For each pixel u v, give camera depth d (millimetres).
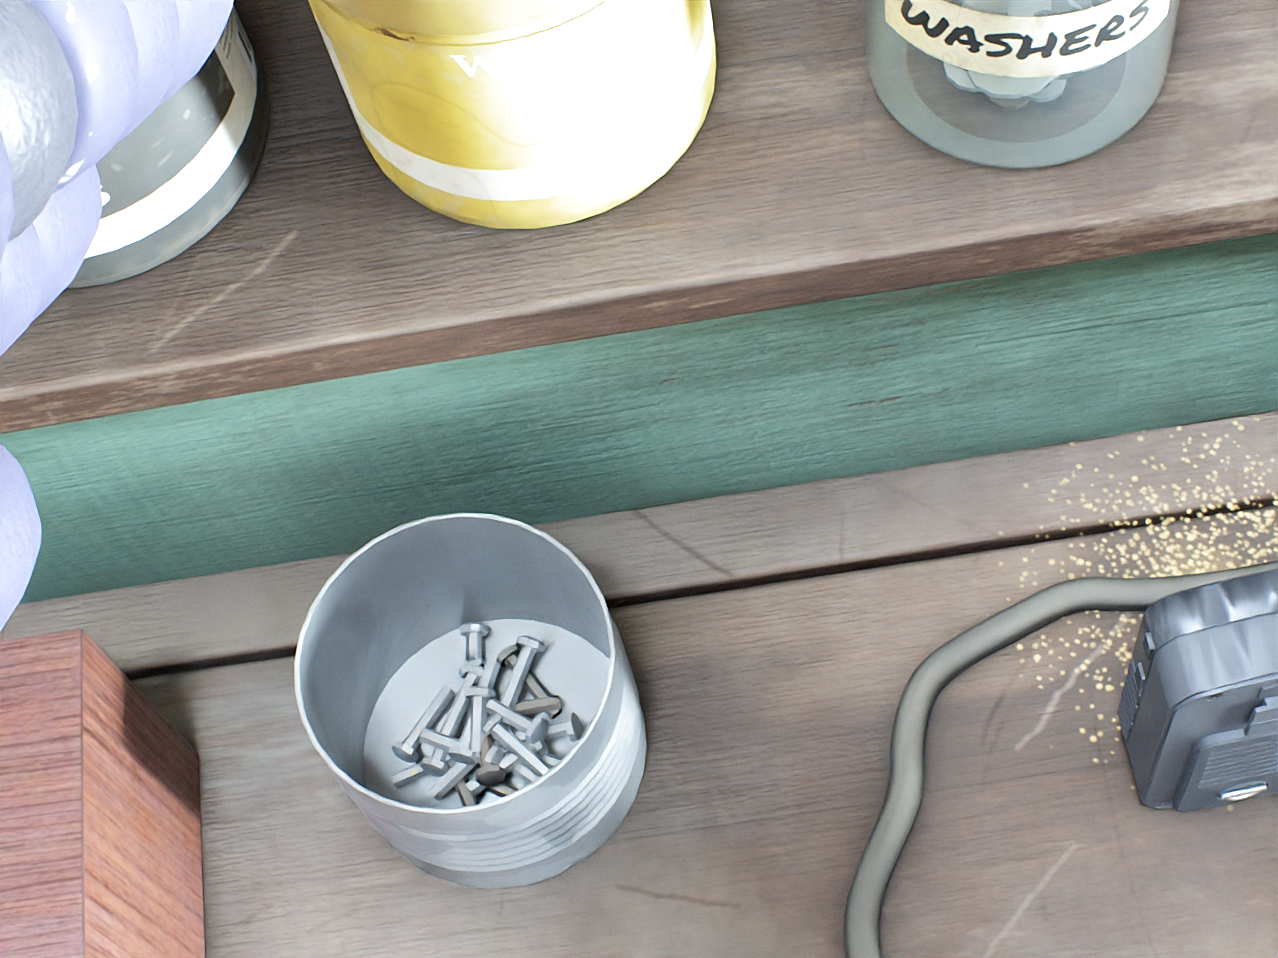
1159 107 522
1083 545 630
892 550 637
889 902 591
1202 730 530
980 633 612
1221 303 577
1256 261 559
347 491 617
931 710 614
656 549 645
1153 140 518
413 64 469
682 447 617
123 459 584
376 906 607
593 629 614
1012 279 553
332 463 601
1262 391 627
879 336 572
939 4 467
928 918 587
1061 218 512
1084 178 516
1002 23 464
